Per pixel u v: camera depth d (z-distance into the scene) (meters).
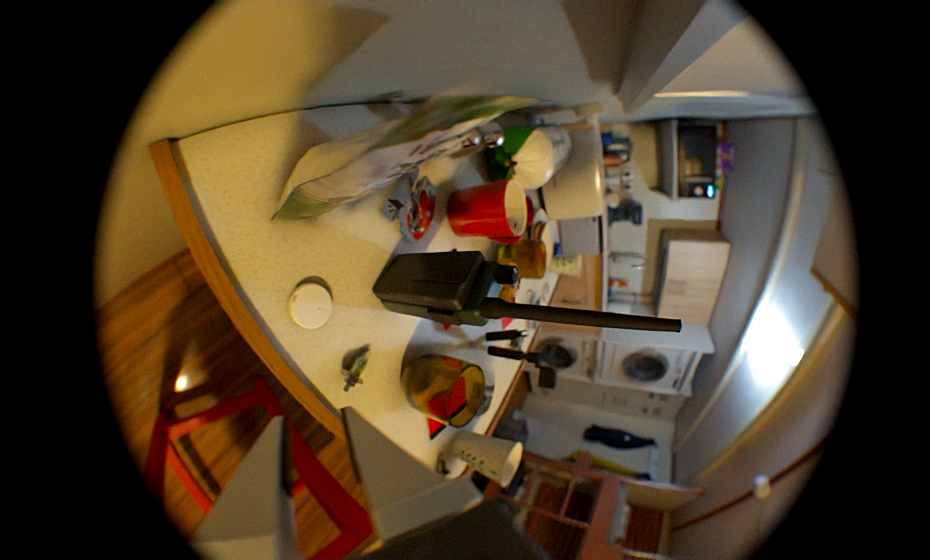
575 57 0.199
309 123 0.163
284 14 0.052
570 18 0.116
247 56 0.063
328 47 0.092
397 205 0.254
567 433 2.460
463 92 0.281
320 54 0.096
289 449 0.066
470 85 0.256
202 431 0.429
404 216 0.262
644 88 0.137
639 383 2.056
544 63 0.214
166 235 0.218
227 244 0.124
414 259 0.245
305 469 0.318
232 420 0.523
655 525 1.289
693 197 1.213
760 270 0.896
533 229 0.634
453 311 0.195
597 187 0.598
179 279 0.411
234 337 0.561
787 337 0.621
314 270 0.188
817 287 0.448
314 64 0.103
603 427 2.222
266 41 0.062
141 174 0.075
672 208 1.626
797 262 0.575
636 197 1.751
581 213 0.669
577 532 1.497
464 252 0.217
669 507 1.285
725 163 1.076
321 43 0.086
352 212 0.216
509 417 2.598
